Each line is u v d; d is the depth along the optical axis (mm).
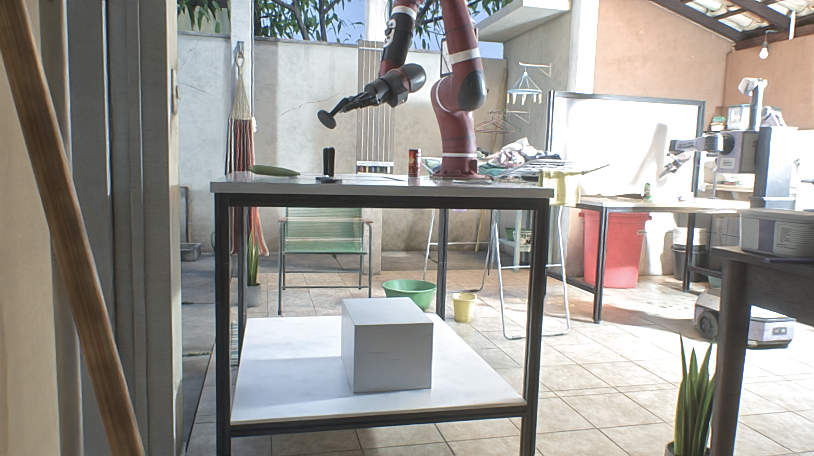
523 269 5480
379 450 1992
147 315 1593
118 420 468
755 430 2234
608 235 4696
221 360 1646
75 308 452
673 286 4900
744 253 1426
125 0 1491
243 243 2637
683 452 1763
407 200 1701
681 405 1749
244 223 2628
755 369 2917
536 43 5703
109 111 1506
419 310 2070
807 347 3310
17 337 608
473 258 6020
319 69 5927
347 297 4169
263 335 2466
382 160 4902
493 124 6235
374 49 4768
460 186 1728
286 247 4121
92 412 1545
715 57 5269
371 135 4856
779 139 3192
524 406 1863
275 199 1626
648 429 2213
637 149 4450
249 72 4589
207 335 3200
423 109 6227
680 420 1756
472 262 5778
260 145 5880
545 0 4990
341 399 1836
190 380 2557
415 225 6358
